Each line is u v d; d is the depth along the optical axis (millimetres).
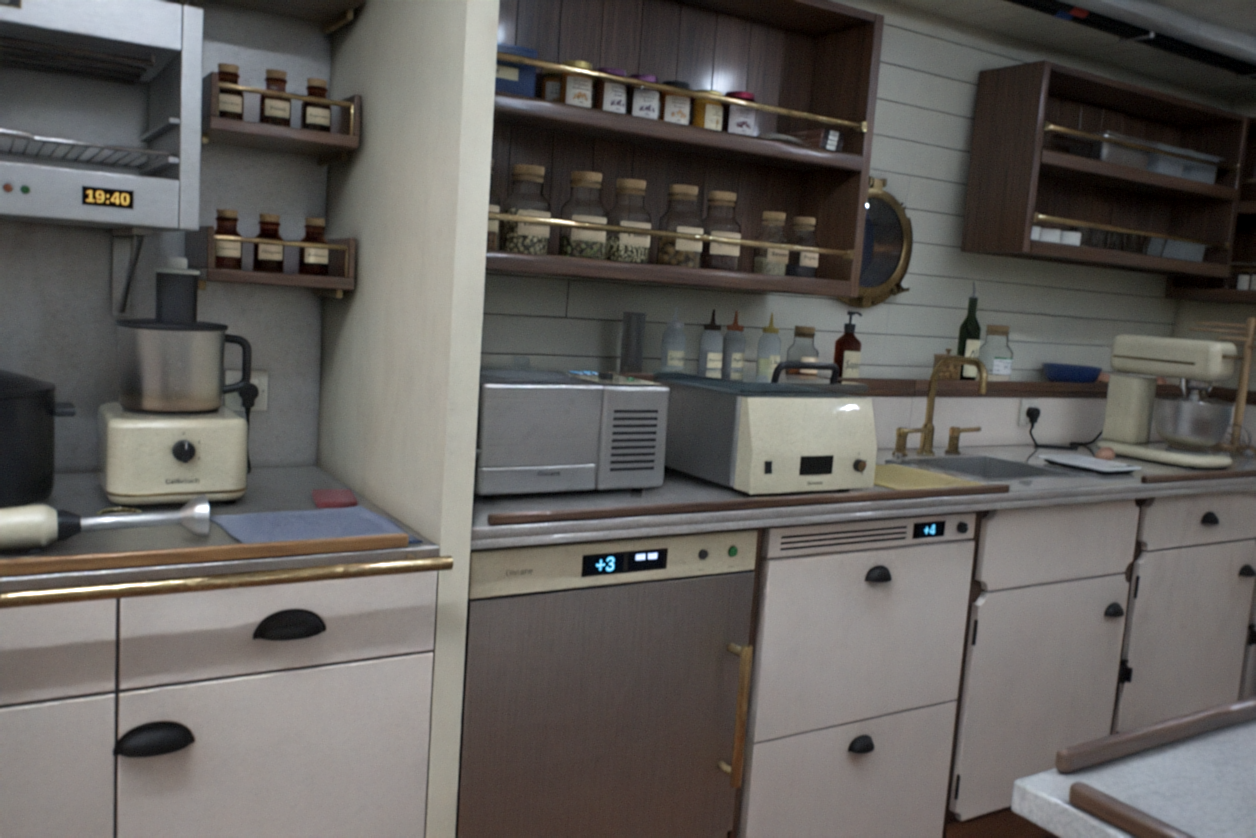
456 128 1564
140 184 1604
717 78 2617
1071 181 3389
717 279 2430
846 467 2196
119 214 1595
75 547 1476
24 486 1634
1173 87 3595
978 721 2463
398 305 1783
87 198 1568
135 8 1568
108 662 1394
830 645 2173
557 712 1842
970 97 3132
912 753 2357
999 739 2515
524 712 1807
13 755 1349
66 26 1525
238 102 1898
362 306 1950
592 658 1866
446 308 1600
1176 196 3618
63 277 1916
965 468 2895
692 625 1975
